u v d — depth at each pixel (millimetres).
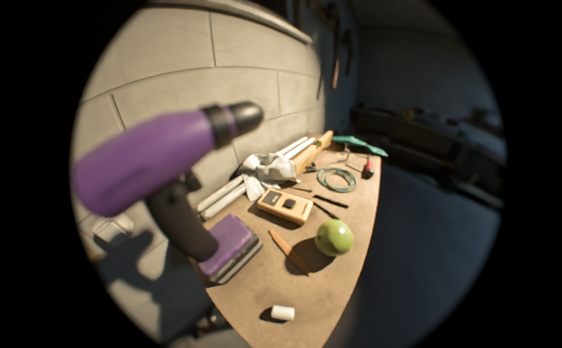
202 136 84
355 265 165
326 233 174
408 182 1411
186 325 278
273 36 301
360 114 1980
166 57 129
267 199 285
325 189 338
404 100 1351
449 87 740
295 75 475
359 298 512
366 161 449
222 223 184
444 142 1135
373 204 274
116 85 74
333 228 174
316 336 80
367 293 526
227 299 125
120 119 104
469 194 877
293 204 264
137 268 147
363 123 2029
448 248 521
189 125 74
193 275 331
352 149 542
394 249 743
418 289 402
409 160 1723
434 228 752
